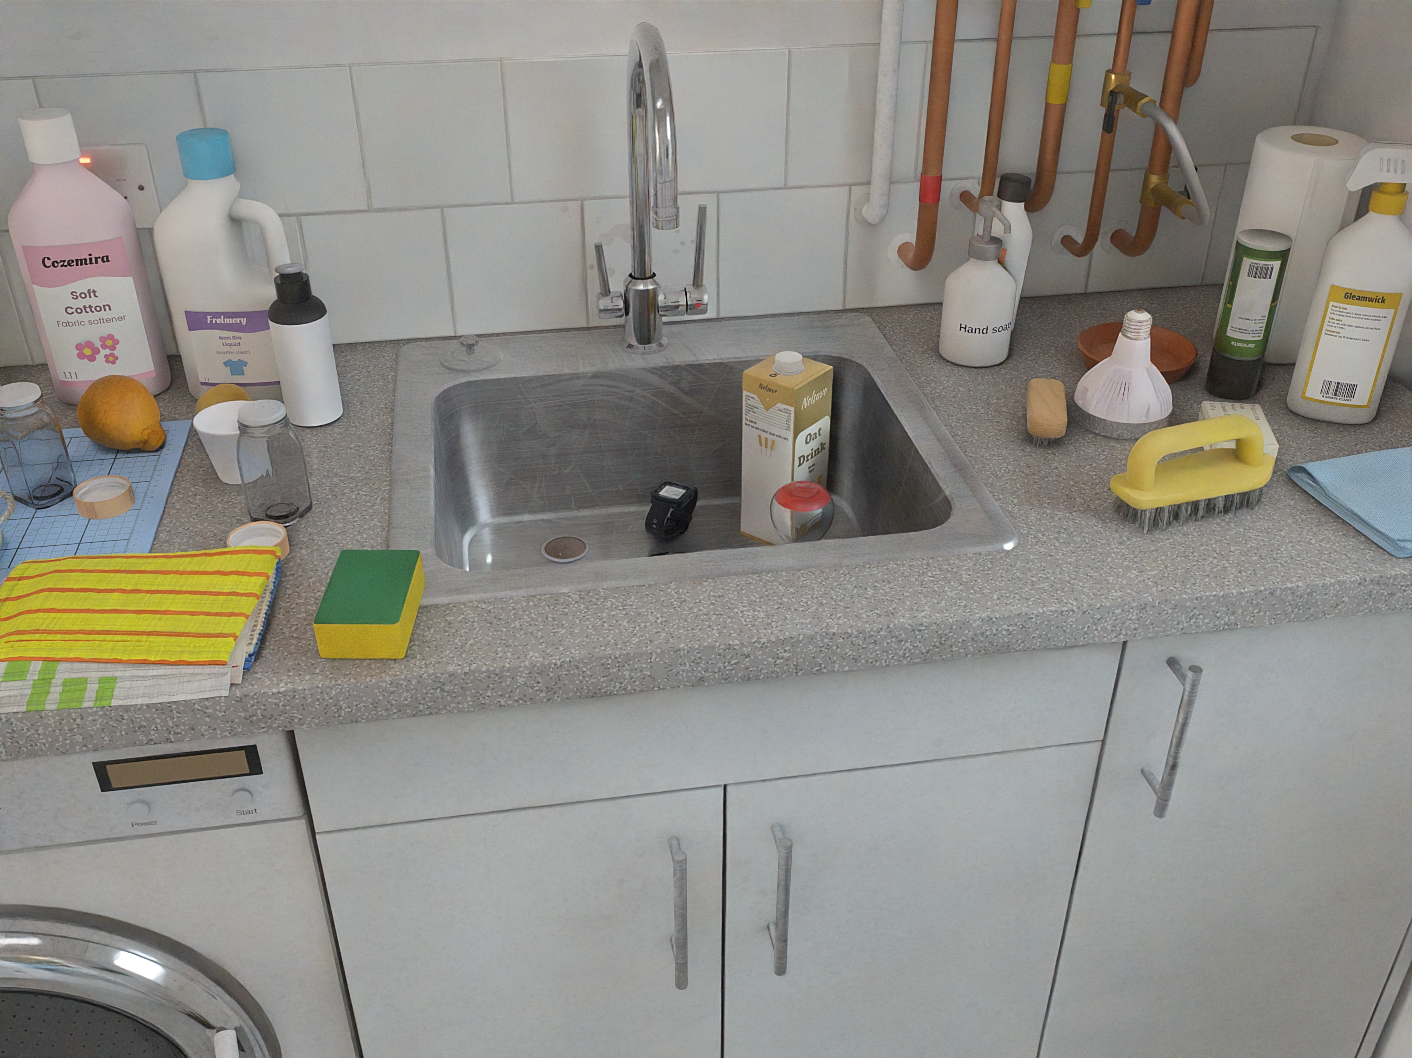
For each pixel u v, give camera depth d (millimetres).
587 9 1367
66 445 1298
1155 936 1389
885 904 1292
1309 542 1161
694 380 1473
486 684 1022
